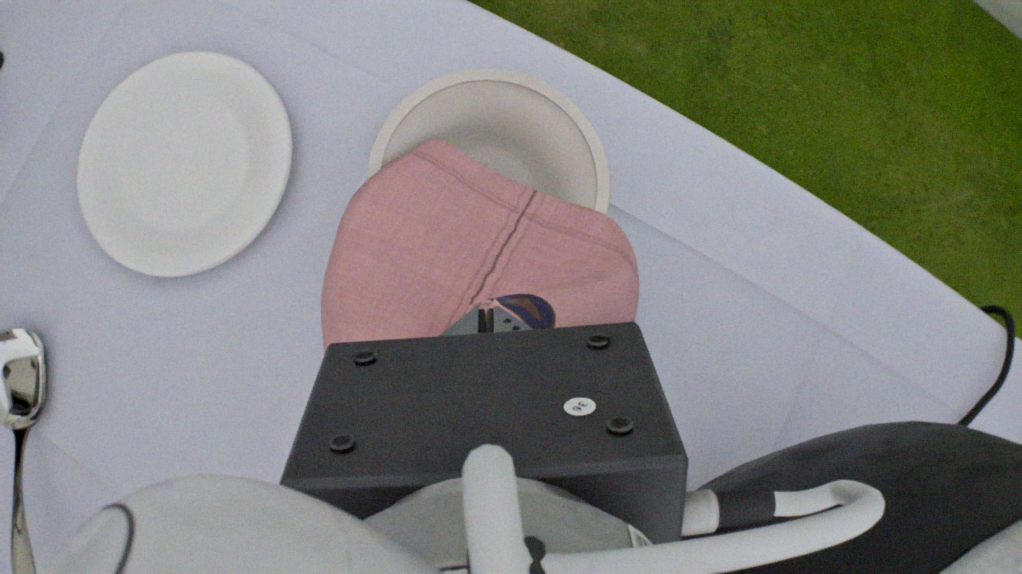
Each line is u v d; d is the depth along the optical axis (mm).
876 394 455
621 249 403
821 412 451
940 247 1290
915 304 467
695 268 459
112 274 432
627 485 155
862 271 467
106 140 432
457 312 370
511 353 200
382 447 165
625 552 110
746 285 459
